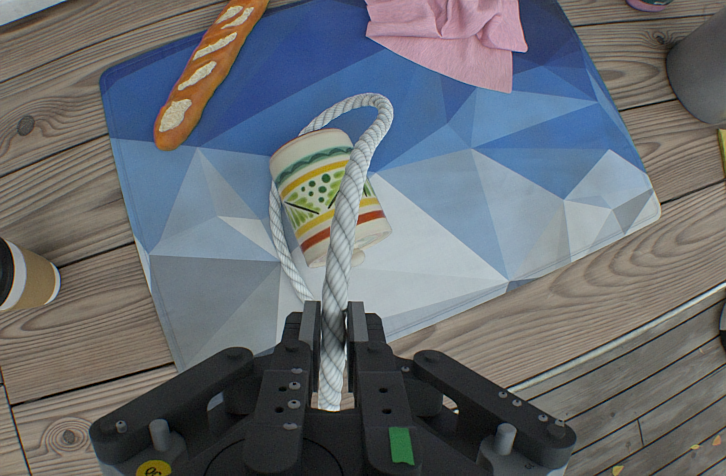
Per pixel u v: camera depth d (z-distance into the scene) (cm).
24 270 30.7
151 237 39.2
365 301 40.3
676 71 46.4
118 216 39.4
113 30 42.1
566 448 9.9
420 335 40.6
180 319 38.5
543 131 44.6
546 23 46.9
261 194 40.8
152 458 9.9
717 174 47.0
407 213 41.8
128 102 40.8
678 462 132.4
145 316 38.4
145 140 40.5
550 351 41.5
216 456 9.5
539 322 41.8
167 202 39.8
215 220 40.0
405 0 41.9
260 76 42.5
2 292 28.0
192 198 40.1
